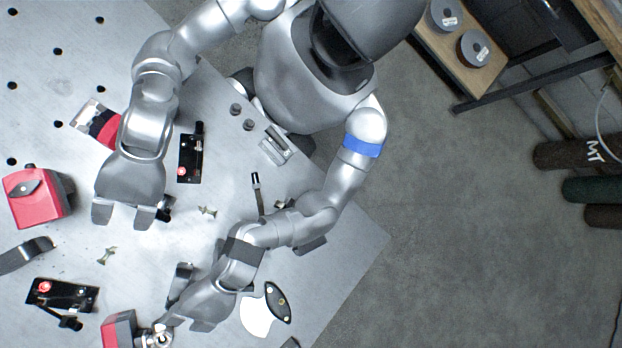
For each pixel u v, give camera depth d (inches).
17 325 23.59
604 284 90.64
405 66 76.37
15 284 23.76
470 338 75.70
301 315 30.01
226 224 28.65
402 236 72.44
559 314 84.68
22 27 25.20
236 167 29.31
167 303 23.99
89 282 25.17
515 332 79.84
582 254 88.99
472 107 73.95
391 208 72.17
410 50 77.17
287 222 22.22
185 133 27.82
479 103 71.74
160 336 24.87
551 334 83.29
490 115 83.06
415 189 74.46
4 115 24.39
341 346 66.05
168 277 26.89
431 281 73.76
